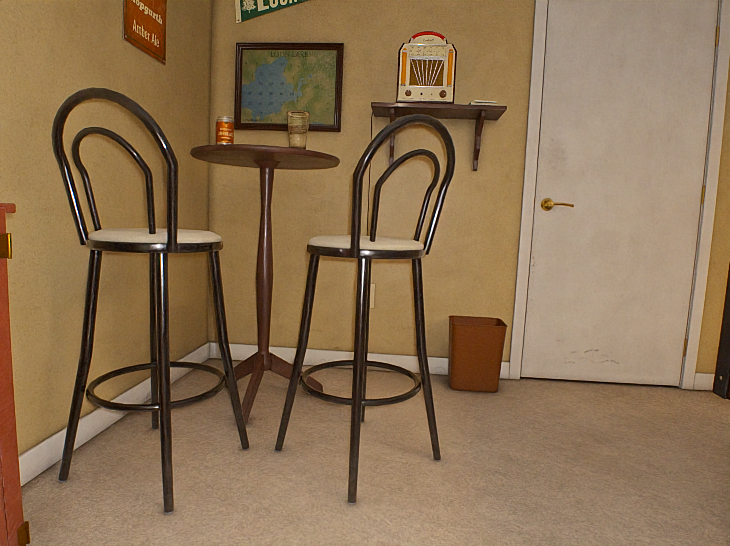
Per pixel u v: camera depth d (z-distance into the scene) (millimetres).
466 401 2081
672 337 2326
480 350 2173
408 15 2275
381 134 1190
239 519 1193
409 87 2133
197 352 2388
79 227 1274
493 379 2189
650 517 1259
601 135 2256
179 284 2188
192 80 2196
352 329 2468
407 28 2282
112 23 1578
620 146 2253
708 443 1723
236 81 2364
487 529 1195
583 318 2357
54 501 1214
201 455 1507
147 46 1795
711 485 1427
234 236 2473
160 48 1889
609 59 2215
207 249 1296
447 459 1556
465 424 1838
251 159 1844
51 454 1381
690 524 1228
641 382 2364
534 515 1260
